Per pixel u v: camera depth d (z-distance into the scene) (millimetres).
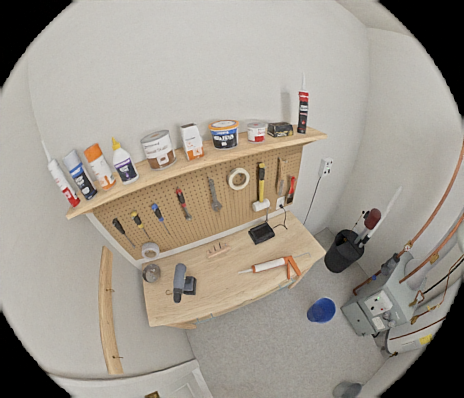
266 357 980
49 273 254
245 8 302
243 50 459
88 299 405
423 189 548
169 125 581
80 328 258
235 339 1189
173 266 1014
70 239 454
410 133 549
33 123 228
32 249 208
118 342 404
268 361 939
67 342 149
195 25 330
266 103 661
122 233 705
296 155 899
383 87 604
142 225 734
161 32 310
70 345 151
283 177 975
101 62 289
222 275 941
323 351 859
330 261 1539
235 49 449
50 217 353
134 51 325
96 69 298
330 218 1941
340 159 1177
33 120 222
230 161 763
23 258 150
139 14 209
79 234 534
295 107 720
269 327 1245
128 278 854
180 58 416
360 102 833
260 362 944
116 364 267
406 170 712
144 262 1046
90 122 419
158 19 261
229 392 678
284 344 1059
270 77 576
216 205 842
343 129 957
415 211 666
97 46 230
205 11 288
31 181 256
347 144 1091
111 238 799
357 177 1354
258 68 533
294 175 1005
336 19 312
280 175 890
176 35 341
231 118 659
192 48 402
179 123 592
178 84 486
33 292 137
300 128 641
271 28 394
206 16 309
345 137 1024
